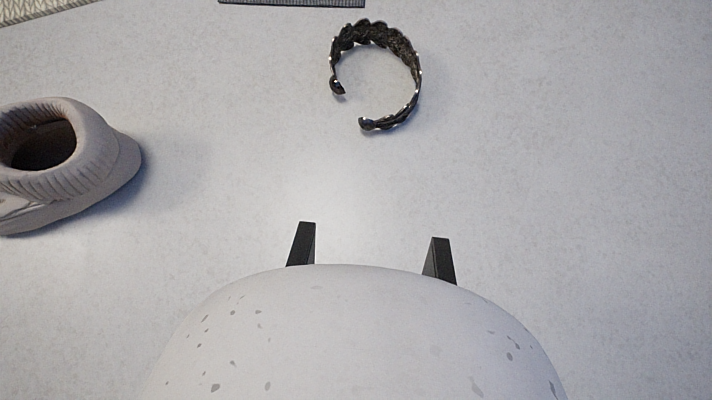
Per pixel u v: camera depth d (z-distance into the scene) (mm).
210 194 238
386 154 241
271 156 241
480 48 252
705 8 255
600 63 249
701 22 253
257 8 258
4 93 250
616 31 253
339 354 51
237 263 231
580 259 229
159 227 235
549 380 61
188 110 247
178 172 240
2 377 222
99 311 227
